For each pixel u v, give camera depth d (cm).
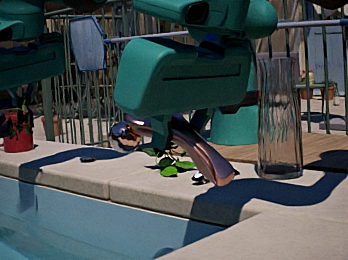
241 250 58.5
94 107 869.2
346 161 114.3
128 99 53.3
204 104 61.5
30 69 102.7
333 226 63.9
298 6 809.4
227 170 61.4
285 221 67.5
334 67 807.0
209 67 60.0
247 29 139.5
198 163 61.7
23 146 134.7
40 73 104.9
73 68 1124.2
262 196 80.2
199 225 82.8
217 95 62.9
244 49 64.0
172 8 50.3
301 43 819.5
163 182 93.3
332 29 797.7
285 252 56.8
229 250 58.8
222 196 81.8
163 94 55.1
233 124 144.0
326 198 76.4
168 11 50.5
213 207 80.3
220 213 79.5
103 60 330.0
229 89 64.5
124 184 94.1
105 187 97.7
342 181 85.4
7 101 973.1
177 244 86.7
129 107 53.4
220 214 79.5
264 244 59.9
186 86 57.6
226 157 128.2
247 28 139.3
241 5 55.1
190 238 84.5
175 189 87.9
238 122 143.7
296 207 73.2
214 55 59.1
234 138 143.8
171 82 55.4
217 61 57.9
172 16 50.4
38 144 146.3
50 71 106.8
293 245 58.7
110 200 98.7
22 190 118.8
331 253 55.2
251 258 55.9
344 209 70.3
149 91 52.6
